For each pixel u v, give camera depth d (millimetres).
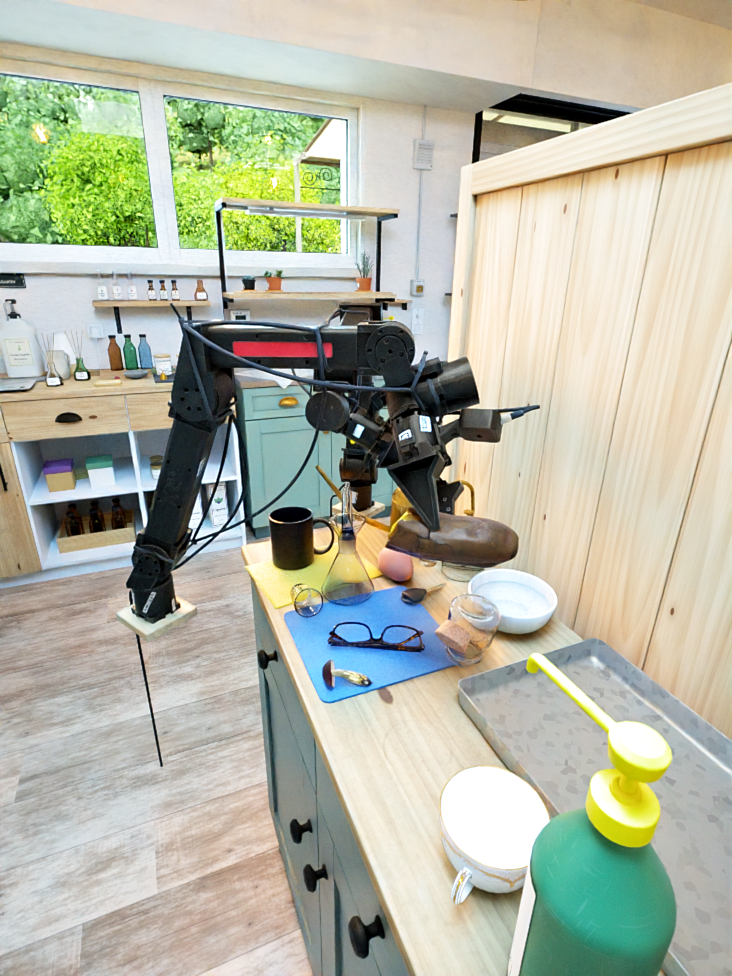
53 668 1924
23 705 1759
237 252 2768
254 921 1182
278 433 2677
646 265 658
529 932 336
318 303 2984
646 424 689
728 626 623
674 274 626
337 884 698
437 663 737
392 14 2200
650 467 692
